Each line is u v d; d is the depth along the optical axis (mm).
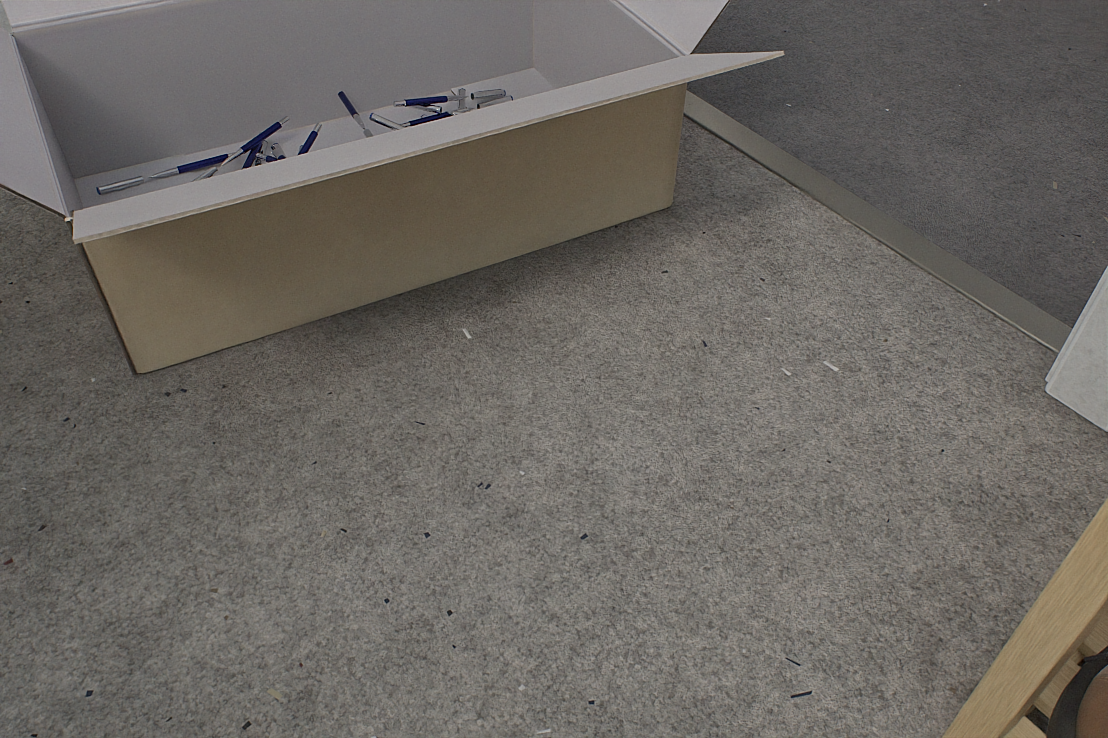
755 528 678
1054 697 557
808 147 1020
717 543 669
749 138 1024
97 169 955
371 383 771
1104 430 744
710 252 895
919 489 704
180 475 704
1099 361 721
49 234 899
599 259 885
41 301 834
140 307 731
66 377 772
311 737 570
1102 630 588
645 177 896
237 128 995
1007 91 1105
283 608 629
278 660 604
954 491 704
